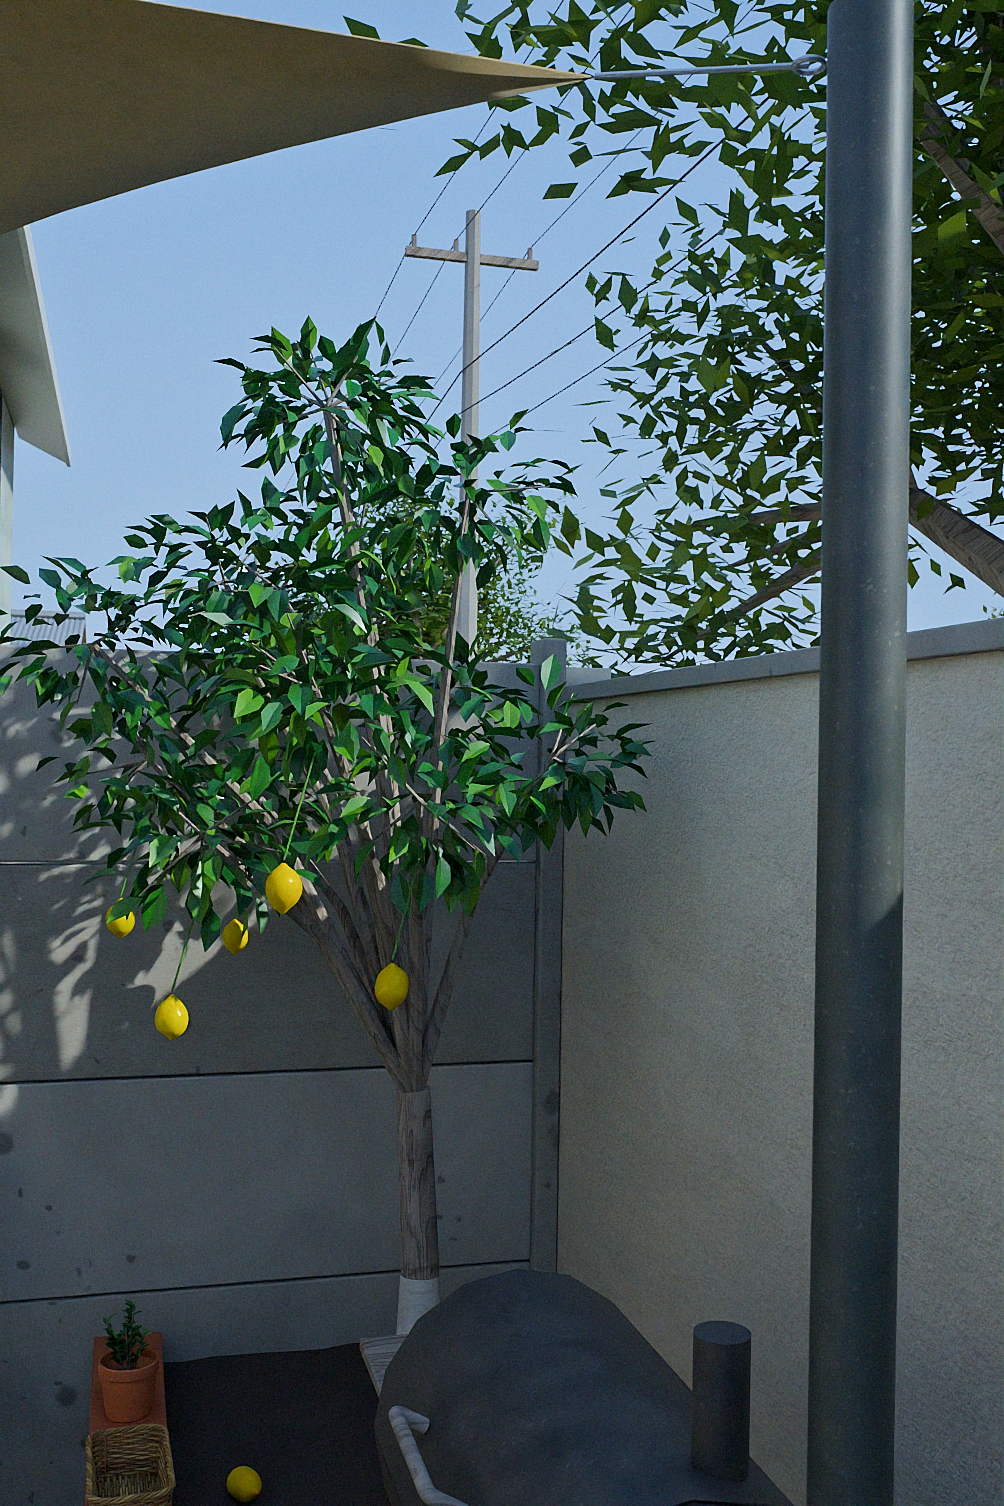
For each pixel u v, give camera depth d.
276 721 2.107
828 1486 1.207
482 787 2.390
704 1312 2.569
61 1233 3.153
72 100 1.381
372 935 2.888
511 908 3.439
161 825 2.874
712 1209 2.543
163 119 1.419
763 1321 2.333
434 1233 2.876
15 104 1.391
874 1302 1.199
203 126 1.432
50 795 3.151
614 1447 1.434
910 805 1.925
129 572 2.723
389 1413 1.648
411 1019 2.771
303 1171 3.299
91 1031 3.174
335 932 2.812
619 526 5.843
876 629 1.203
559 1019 3.437
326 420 2.553
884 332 1.205
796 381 5.878
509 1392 1.602
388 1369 1.864
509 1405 1.579
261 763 2.139
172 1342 3.216
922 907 1.892
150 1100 3.206
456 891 2.372
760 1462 2.334
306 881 2.783
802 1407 2.194
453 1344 1.771
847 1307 1.200
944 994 1.837
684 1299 2.661
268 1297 3.275
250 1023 3.269
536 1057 3.429
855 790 1.204
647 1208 2.857
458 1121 3.400
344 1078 3.326
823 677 1.233
